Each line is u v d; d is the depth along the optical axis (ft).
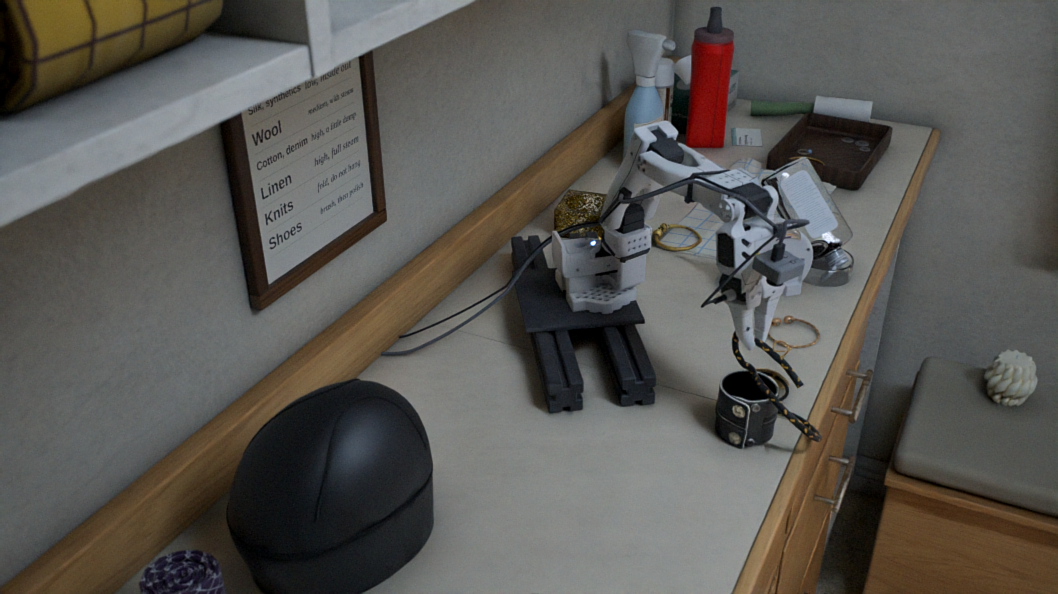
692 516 3.320
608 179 5.642
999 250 6.512
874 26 6.222
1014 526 5.769
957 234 6.586
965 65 6.092
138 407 3.093
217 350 3.364
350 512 2.864
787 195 4.692
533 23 4.925
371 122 3.786
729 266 3.390
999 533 5.834
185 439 3.320
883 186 5.544
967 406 6.220
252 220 3.301
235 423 3.386
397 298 4.150
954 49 6.078
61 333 2.765
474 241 4.661
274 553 2.845
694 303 4.485
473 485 3.456
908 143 6.074
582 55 5.551
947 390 6.365
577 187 5.552
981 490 5.712
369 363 4.066
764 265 3.219
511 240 4.750
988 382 6.208
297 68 1.810
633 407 3.831
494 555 3.174
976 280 6.670
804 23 6.402
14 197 1.347
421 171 4.288
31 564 2.837
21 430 2.718
